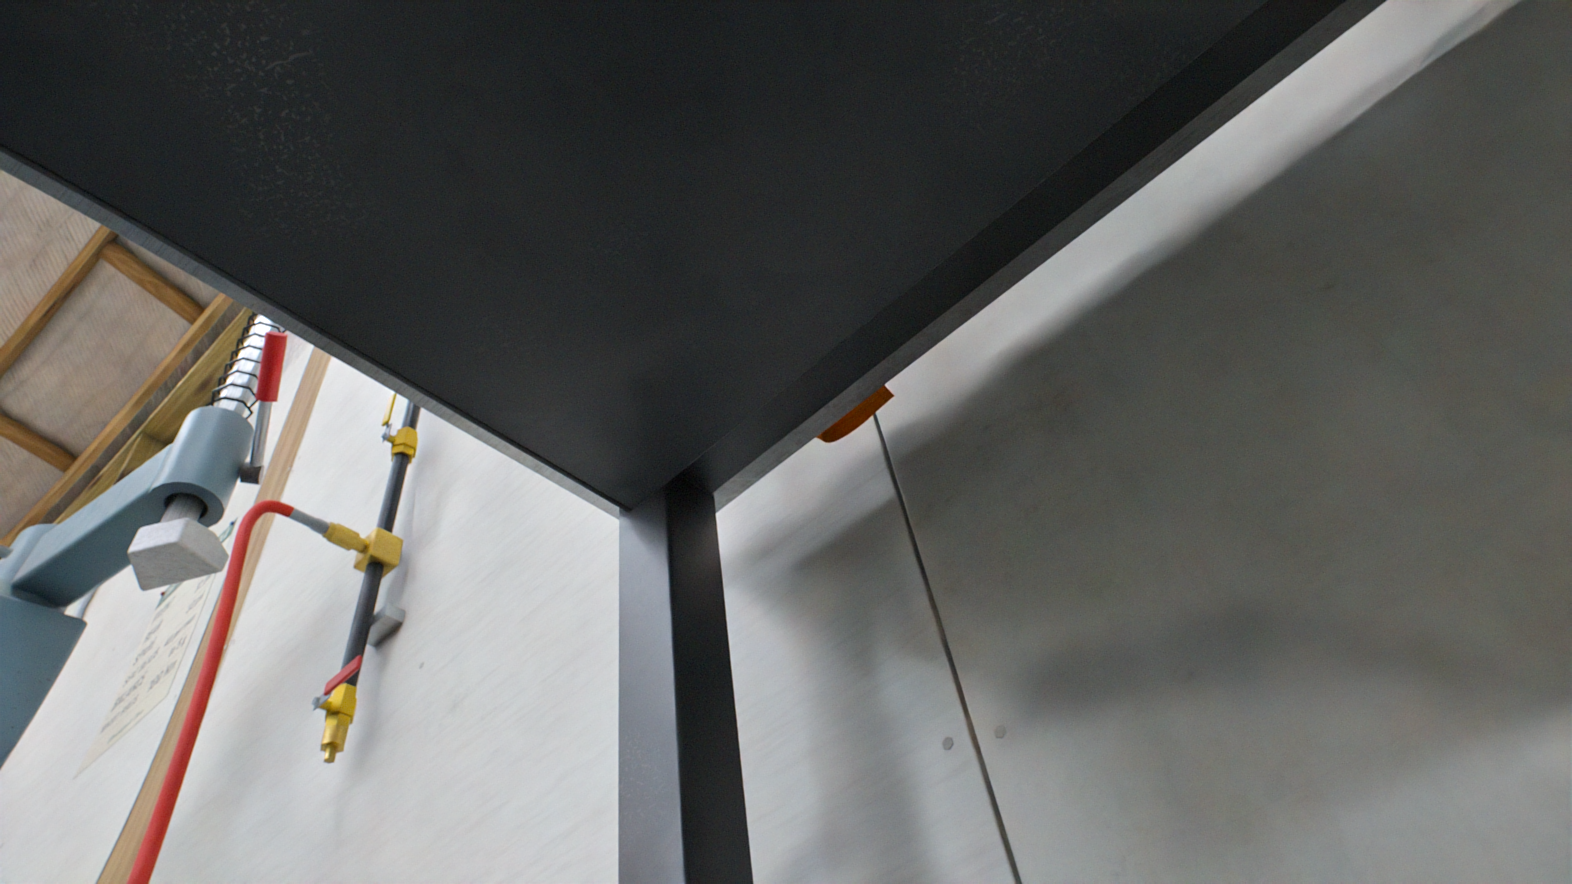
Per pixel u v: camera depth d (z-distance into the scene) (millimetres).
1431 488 450
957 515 643
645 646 579
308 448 1899
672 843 480
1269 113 636
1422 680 414
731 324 527
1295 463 502
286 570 1592
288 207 453
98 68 406
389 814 956
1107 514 563
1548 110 510
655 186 469
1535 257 474
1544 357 448
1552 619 396
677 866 470
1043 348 667
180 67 409
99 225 4339
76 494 5089
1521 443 435
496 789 851
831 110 456
